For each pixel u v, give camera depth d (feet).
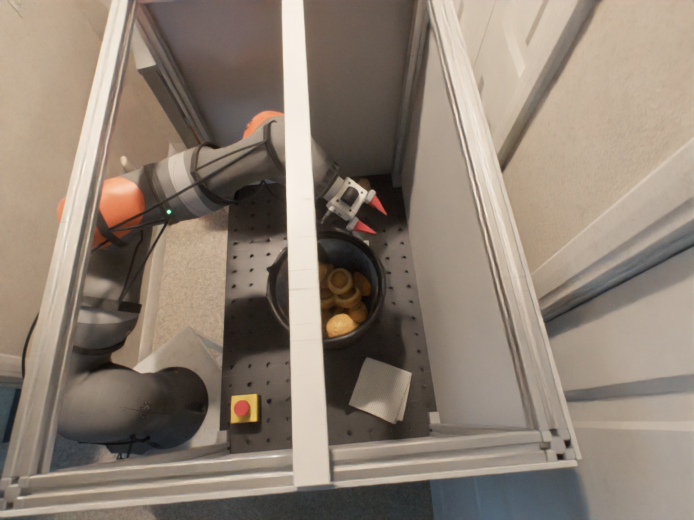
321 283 3.593
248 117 3.485
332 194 2.655
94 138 1.877
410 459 1.331
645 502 1.331
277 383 3.602
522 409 1.692
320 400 1.341
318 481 1.246
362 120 3.639
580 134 1.485
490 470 1.293
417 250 3.768
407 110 3.463
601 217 1.318
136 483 1.322
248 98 3.285
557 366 1.838
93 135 1.884
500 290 1.597
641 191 1.133
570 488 1.805
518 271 1.563
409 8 2.673
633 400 1.390
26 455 1.343
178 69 2.954
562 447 1.315
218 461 1.322
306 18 2.679
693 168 0.960
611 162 1.325
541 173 1.794
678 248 1.108
